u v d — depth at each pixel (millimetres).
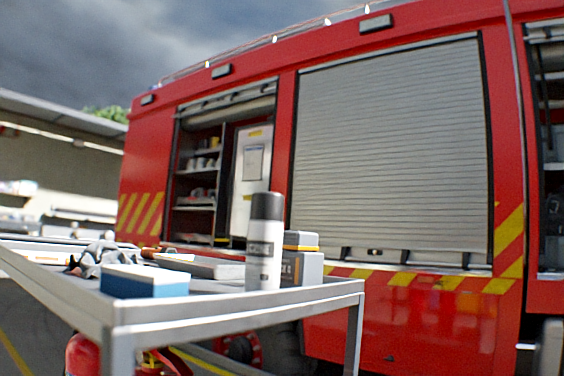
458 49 1875
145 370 658
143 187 3605
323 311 584
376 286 1962
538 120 1571
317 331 2142
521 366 3378
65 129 6469
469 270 1684
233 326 415
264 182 2770
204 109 3184
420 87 1996
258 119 3607
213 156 3690
